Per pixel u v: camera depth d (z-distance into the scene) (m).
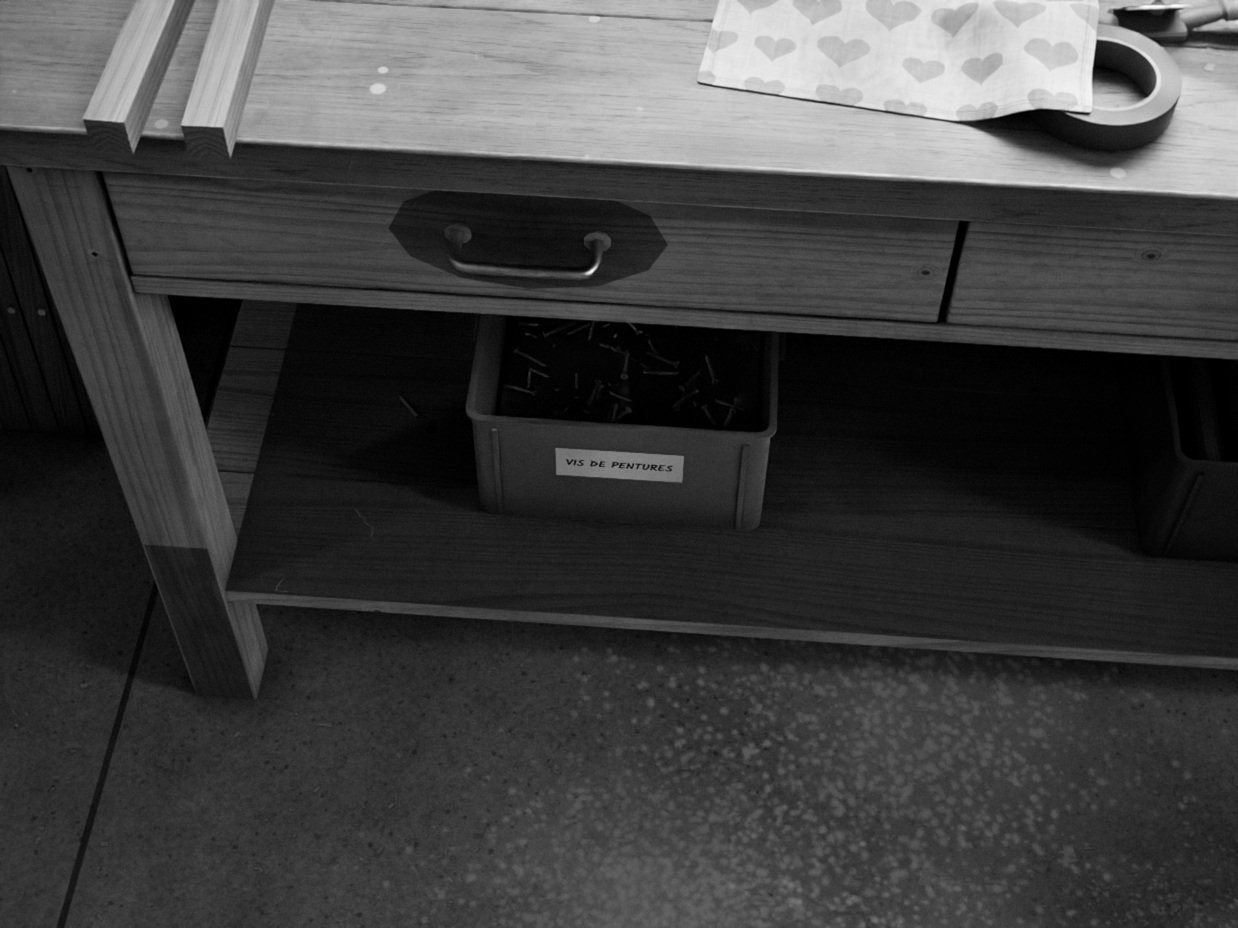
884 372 2.015
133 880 1.867
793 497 1.906
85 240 1.419
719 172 1.269
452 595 1.827
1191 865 1.885
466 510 1.893
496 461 1.806
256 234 1.404
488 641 2.050
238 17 1.317
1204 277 1.363
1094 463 1.937
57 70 1.325
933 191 1.268
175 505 1.705
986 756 1.962
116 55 1.290
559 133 1.286
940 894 1.863
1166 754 1.966
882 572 1.848
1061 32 1.314
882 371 2.016
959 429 1.965
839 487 1.915
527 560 1.854
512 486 1.842
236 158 1.294
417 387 1.997
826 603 1.824
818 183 1.270
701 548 1.865
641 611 1.816
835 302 1.416
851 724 1.987
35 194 1.382
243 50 1.294
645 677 2.022
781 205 1.290
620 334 2.018
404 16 1.366
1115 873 1.879
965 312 1.414
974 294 1.397
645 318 1.448
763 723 1.987
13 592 2.087
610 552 1.861
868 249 1.366
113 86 1.269
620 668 2.029
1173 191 1.253
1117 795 1.935
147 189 1.374
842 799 1.930
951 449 1.948
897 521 1.888
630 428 1.745
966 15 1.344
